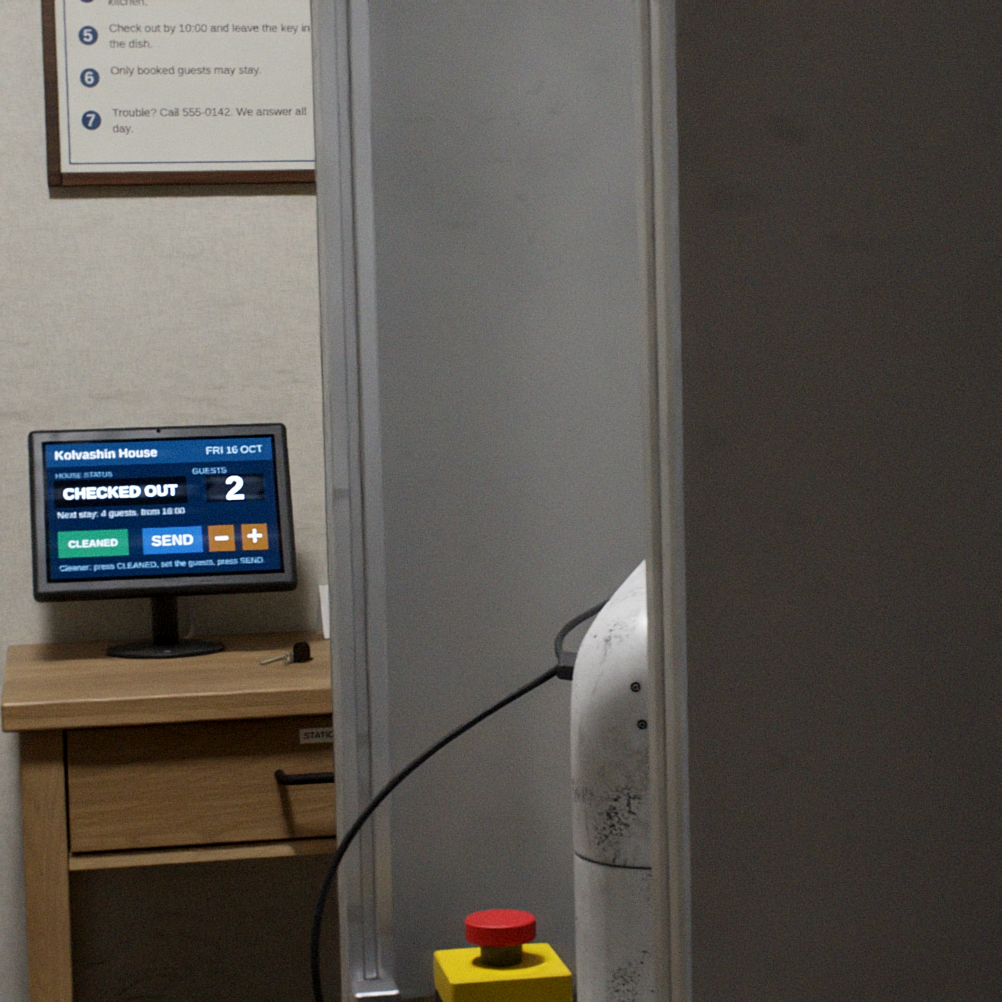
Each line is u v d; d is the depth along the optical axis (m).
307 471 2.632
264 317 2.613
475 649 1.464
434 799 1.463
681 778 0.584
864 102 0.558
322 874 2.661
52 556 2.396
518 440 1.458
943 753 0.572
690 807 0.571
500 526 1.462
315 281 2.621
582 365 1.454
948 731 0.572
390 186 1.434
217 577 2.418
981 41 0.564
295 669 2.325
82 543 2.405
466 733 1.466
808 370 0.562
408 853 1.459
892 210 0.560
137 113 2.564
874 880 0.571
